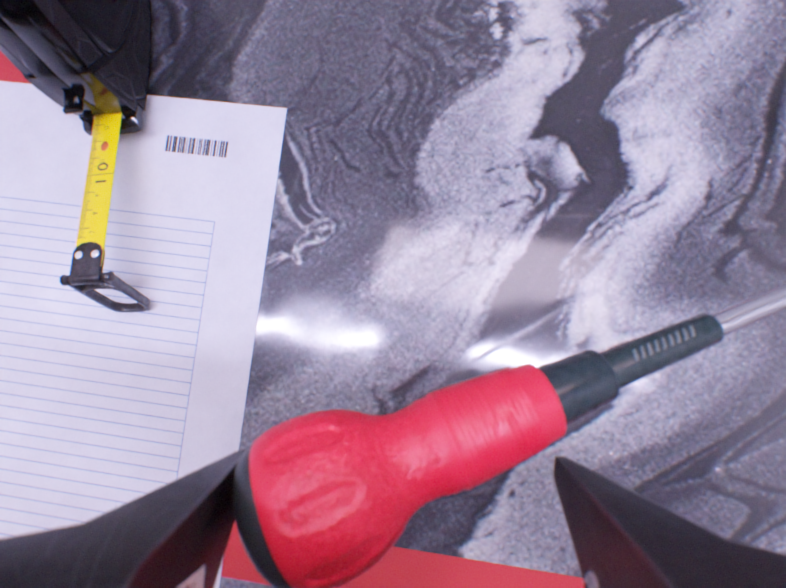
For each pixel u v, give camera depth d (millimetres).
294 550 100
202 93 289
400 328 272
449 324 270
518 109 274
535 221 270
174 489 104
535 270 268
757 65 266
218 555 108
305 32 286
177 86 290
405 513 111
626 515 94
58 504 280
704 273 262
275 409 275
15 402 286
